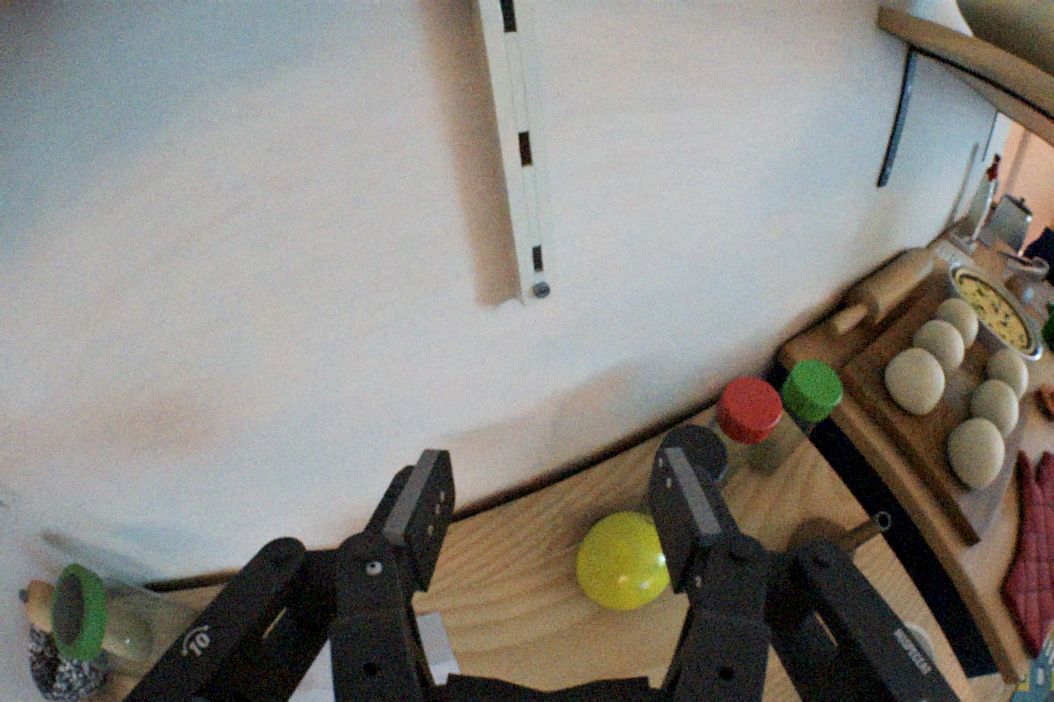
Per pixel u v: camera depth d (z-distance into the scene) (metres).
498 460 0.291
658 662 0.202
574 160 0.152
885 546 0.210
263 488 0.212
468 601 0.254
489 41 0.099
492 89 0.110
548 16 0.107
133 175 0.082
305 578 0.061
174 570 0.244
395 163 0.126
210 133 0.090
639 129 0.151
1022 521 0.133
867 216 0.288
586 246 0.185
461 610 0.249
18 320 0.074
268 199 0.114
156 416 0.144
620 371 0.272
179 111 0.079
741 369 0.370
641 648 0.212
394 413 0.212
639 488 0.306
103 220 0.083
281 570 0.058
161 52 0.063
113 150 0.072
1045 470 0.139
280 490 0.220
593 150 0.151
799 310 0.344
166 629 0.207
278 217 0.120
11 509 0.106
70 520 0.149
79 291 0.090
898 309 0.374
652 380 0.300
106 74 0.055
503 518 0.302
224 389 0.155
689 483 0.085
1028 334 0.252
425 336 0.184
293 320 0.150
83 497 0.145
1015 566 0.107
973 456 0.174
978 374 0.255
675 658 0.056
